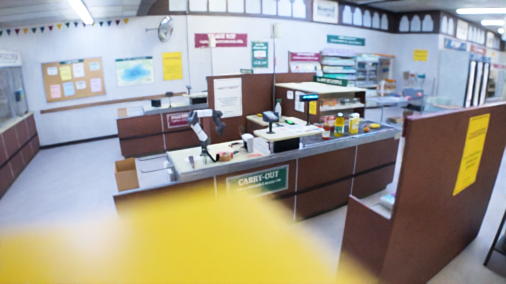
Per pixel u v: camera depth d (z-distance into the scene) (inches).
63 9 153.48
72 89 214.23
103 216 9.01
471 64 305.50
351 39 347.54
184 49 253.83
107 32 215.63
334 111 151.75
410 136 46.46
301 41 312.71
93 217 8.91
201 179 87.79
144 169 174.07
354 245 64.07
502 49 445.29
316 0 303.57
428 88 354.69
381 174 135.03
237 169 92.99
